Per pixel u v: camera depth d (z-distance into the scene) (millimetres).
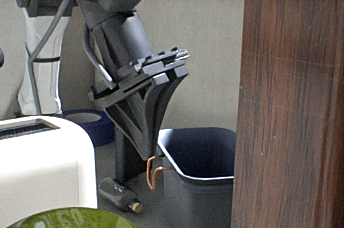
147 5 1254
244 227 195
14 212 735
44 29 914
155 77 608
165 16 1213
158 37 1241
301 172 172
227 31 1079
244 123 188
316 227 172
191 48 1164
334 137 164
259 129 183
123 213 960
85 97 1464
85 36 655
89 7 632
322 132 164
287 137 175
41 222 484
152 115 655
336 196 169
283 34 170
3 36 1292
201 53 1144
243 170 191
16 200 734
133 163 1059
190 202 773
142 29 648
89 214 501
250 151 188
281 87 174
